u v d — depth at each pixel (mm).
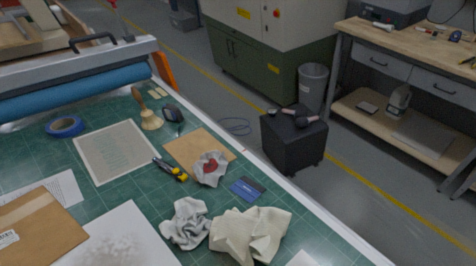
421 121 2176
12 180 722
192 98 2582
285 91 2281
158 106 999
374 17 1743
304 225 679
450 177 1779
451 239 1663
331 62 2543
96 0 4432
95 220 650
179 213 660
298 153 1785
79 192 707
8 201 675
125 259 588
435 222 1746
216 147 856
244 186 750
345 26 1686
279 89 2282
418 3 1646
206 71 2973
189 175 772
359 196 1859
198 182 756
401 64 1567
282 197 737
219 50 2648
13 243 594
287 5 1733
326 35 2232
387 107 2215
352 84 2747
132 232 634
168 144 852
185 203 683
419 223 1733
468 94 1396
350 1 2249
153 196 713
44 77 833
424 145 1983
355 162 2096
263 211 608
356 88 2739
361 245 654
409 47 1506
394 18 1655
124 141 854
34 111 865
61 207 668
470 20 1732
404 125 2144
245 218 593
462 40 1636
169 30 3728
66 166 768
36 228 623
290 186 772
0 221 628
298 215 699
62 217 649
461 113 2114
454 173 1739
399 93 2059
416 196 1891
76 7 4144
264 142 1982
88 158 793
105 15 3981
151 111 886
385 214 1766
